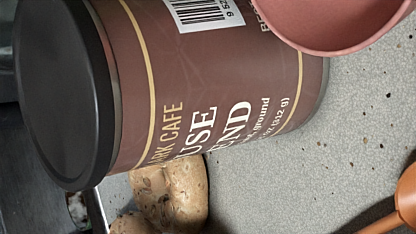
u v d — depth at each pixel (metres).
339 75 0.348
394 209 0.334
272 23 0.307
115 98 0.283
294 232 0.405
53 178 0.335
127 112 0.288
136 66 0.288
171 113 0.302
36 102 0.340
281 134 0.383
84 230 0.944
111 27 0.288
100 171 0.295
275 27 0.305
